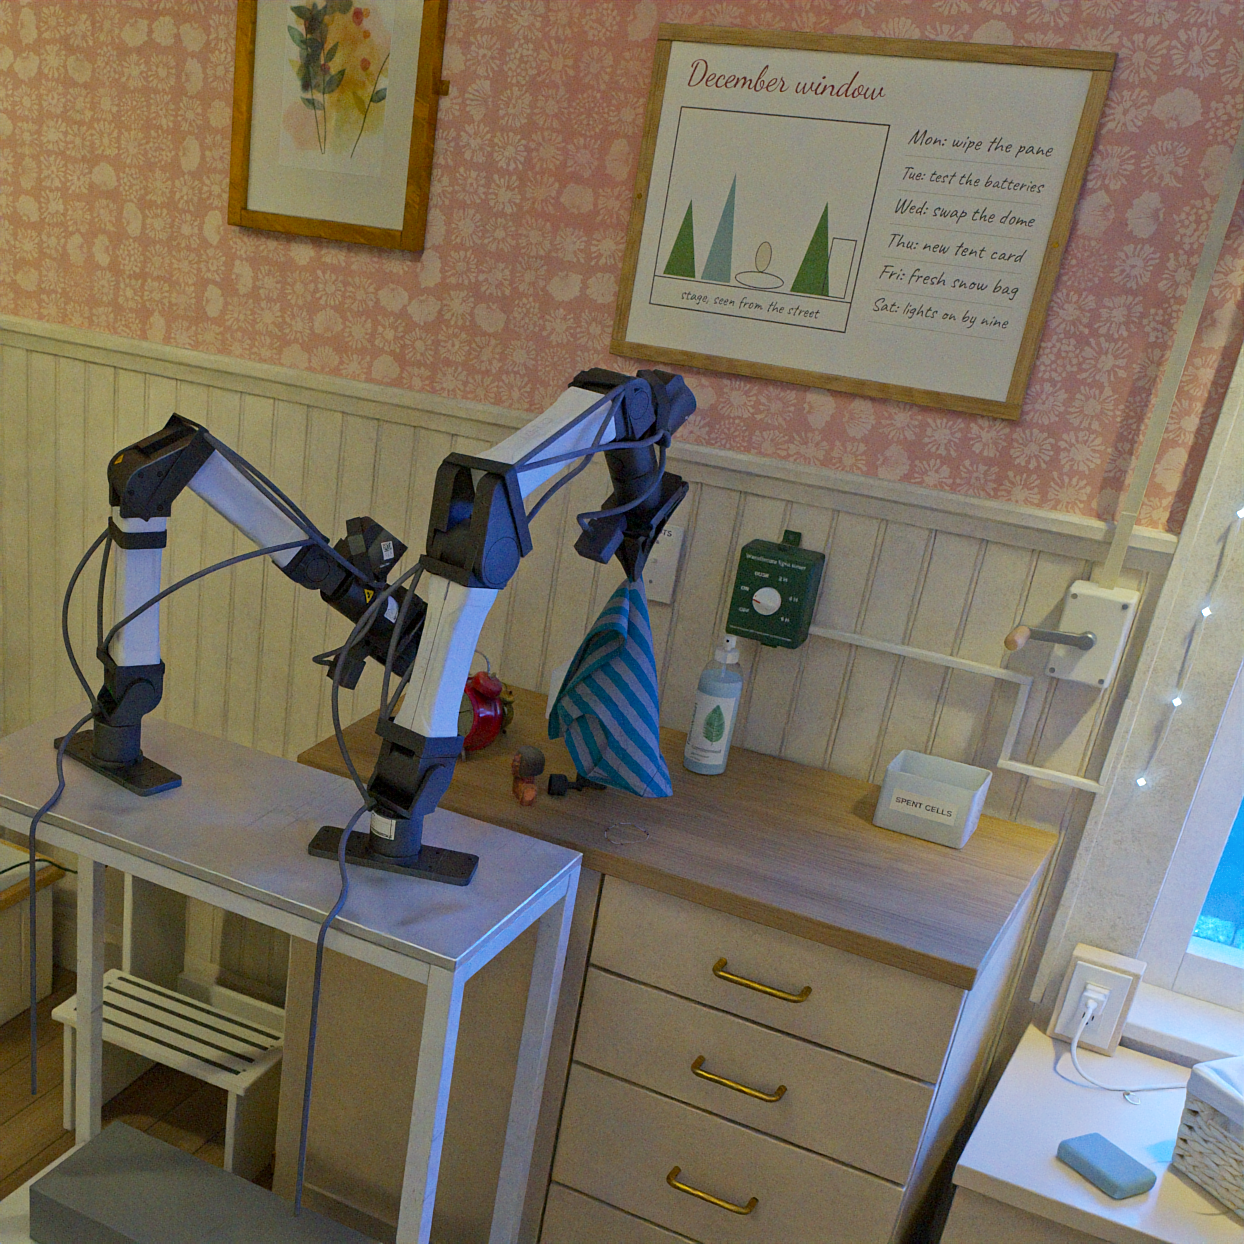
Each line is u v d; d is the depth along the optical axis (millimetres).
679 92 2253
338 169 2563
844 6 2117
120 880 3409
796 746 2508
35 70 2814
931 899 2129
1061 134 2030
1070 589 2166
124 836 2080
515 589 2673
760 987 2120
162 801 2173
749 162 2237
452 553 1908
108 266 2878
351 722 2947
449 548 1910
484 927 1925
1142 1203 2064
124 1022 2948
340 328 2676
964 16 2049
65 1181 2554
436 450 2658
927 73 2084
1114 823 2282
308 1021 2622
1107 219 2044
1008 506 2210
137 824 2111
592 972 2297
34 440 3107
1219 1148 2066
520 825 2258
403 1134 2610
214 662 3065
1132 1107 2246
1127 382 2097
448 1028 1902
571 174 2383
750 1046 2203
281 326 2734
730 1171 2292
